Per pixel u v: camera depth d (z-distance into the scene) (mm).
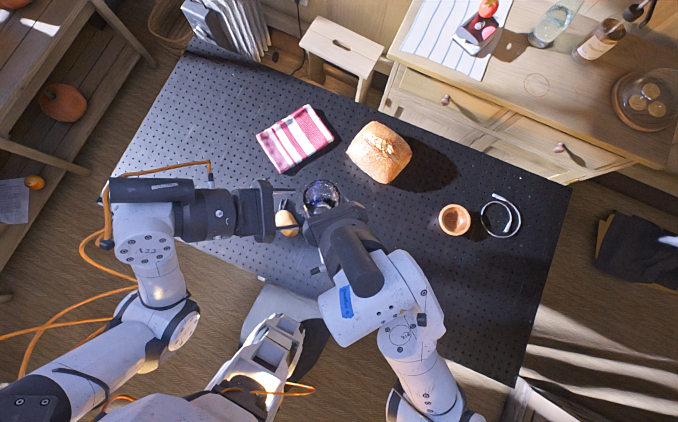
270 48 1854
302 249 874
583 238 1675
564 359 1561
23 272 1596
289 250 875
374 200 903
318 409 1502
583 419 1312
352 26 1459
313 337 1401
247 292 1596
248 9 1405
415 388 336
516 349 835
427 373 323
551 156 1056
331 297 289
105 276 1599
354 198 904
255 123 941
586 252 1662
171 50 1631
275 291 1435
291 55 1848
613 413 1520
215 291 1594
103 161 1710
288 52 1851
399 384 420
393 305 274
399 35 905
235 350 1544
